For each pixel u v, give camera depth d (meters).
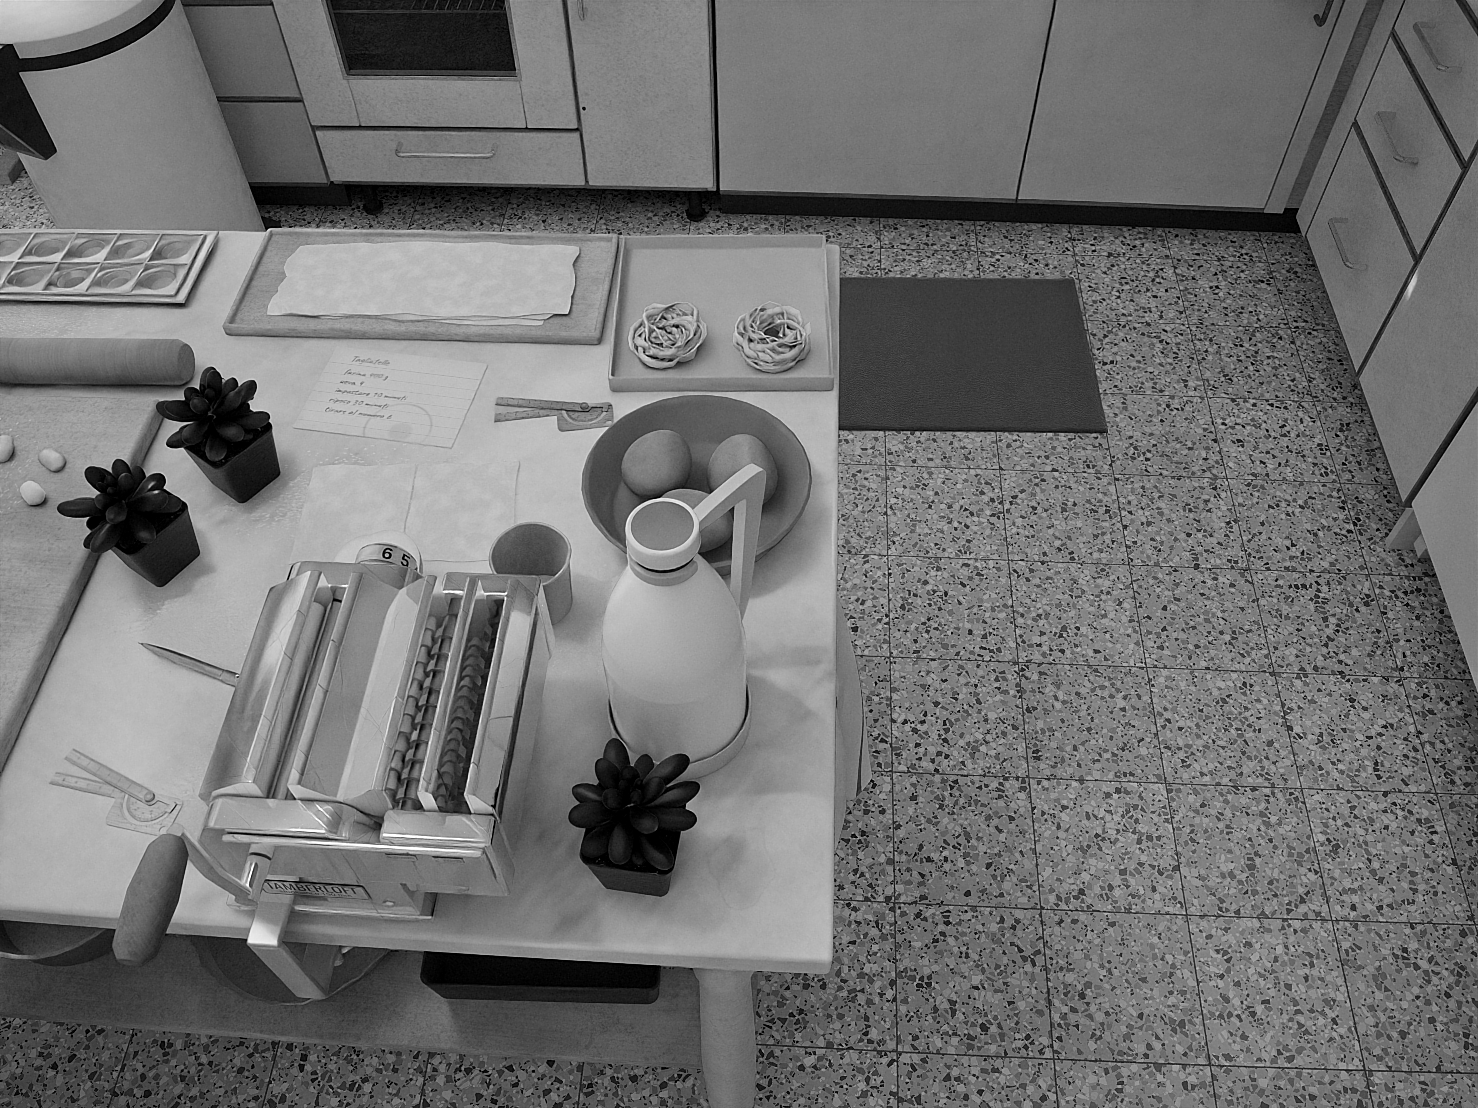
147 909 0.572
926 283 2.432
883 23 2.149
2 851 0.825
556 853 0.822
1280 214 2.494
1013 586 1.984
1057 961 1.610
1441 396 1.827
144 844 0.828
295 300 1.151
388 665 0.750
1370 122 2.084
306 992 0.842
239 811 0.699
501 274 1.169
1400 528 1.977
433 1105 1.509
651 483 0.971
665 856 0.743
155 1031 1.565
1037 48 2.168
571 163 2.410
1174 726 1.823
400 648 0.751
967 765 1.789
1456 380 1.785
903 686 1.872
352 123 2.353
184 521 0.941
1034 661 1.896
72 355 1.072
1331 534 2.041
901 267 2.472
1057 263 2.475
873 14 2.137
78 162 1.944
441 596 0.791
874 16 2.140
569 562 0.910
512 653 0.751
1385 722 1.820
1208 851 1.700
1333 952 1.608
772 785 0.851
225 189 2.143
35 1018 1.352
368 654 0.757
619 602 0.752
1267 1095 1.500
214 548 0.985
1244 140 2.286
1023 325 2.354
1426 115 1.889
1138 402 2.233
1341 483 2.109
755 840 0.826
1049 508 2.083
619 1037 1.326
